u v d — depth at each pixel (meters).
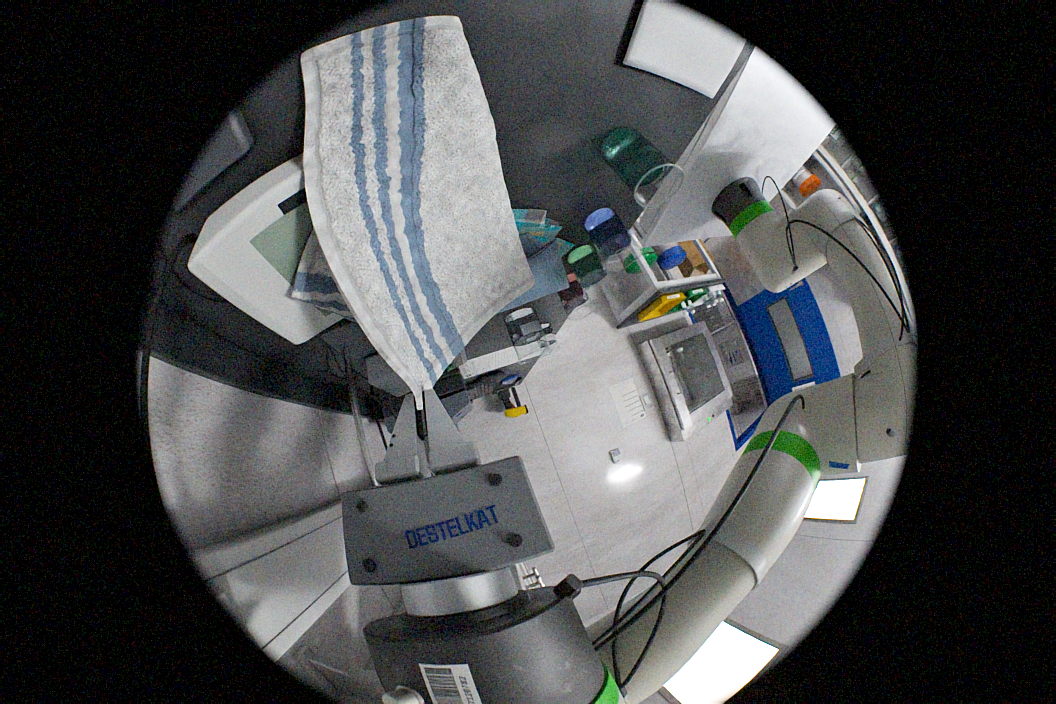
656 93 0.119
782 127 0.157
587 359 1.728
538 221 0.273
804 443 0.159
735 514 0.161
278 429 0.287
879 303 0.085
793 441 0.170
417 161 0.119
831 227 0.161
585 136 0.169
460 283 0.205
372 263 0.134
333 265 0.111
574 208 0.272
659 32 0.052
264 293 0.127
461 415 0.774
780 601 0.484
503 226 0.223
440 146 0.120
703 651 0.517
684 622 0.102
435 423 0.143
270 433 0.263
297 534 0.192
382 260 0.140
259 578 0.092
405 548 0.087
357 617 0.228
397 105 0.083
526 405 1.580
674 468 1.618
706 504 1.575
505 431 1.518
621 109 0.140
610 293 1.804
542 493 1.448
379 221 0.129
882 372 0.079
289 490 0.259
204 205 0.053
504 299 0.257
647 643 0.092
